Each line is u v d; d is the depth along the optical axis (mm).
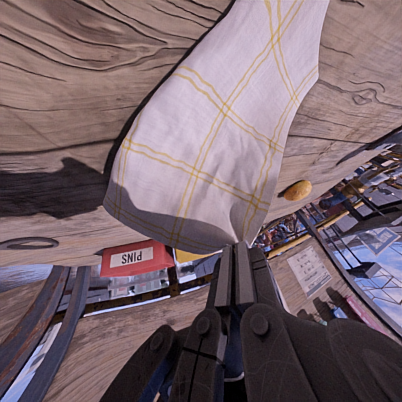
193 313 323
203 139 82
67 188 100
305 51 63
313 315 325
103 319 277
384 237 565
